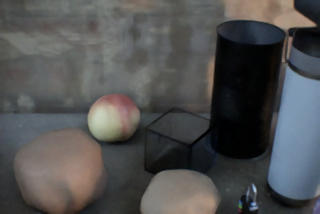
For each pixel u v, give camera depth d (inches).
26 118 33.40
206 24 32.26
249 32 29.21
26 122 32.94
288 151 24.23
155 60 33.56
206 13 31.96
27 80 33.84
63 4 31.01
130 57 33.36
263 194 26.83
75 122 33.10
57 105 34.98
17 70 33.39
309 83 22.02
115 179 27.75
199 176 24.07
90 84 34.18
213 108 29.10
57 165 23.49
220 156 29.78
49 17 31.55
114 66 33.56
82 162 23.99
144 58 33.45
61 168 23.43
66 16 31.60
